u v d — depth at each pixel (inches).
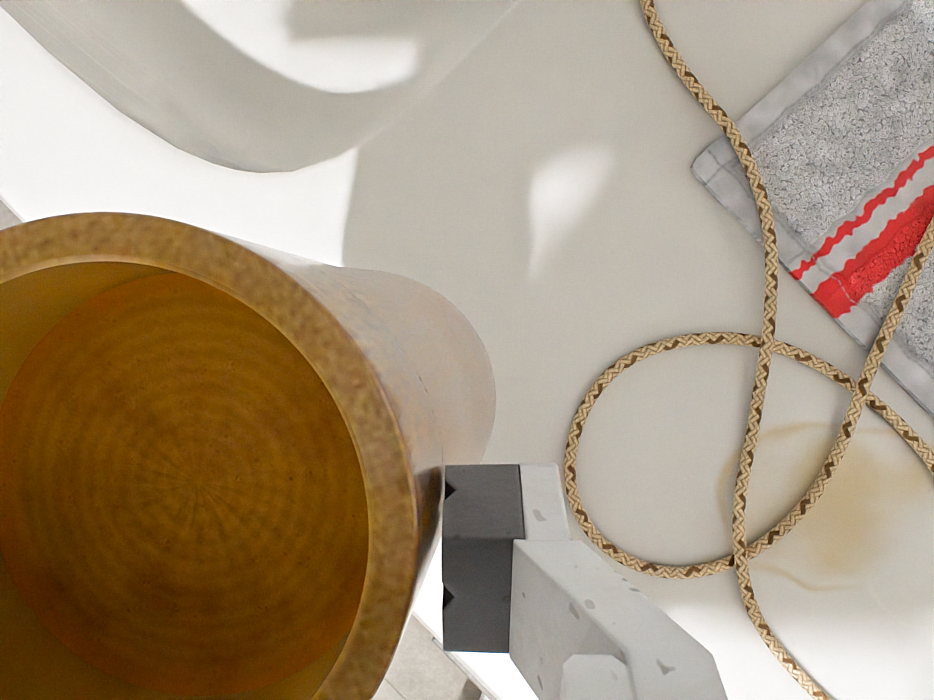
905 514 12.13
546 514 3.50
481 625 3.59
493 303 12.19
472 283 12.19
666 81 12.09
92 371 4.14
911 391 11.91
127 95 14.11
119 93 13.72
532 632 3.37
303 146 16.97
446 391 4.83
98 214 3.17
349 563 4.06
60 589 4.19
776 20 12.04
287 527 4.09
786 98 11.89
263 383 4.07
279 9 17.41
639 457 12.19
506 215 12.17
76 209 12.29
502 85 12.14
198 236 3.13
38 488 4.18
